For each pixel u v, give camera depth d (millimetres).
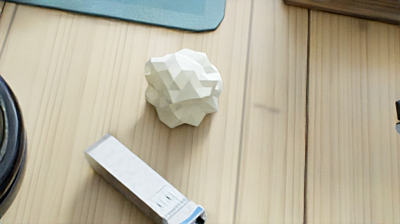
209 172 342
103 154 330
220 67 378
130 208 327
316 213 337
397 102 323
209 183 339
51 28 379
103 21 386
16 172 313
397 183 351
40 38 375
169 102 342
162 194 321
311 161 352
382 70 390
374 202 344
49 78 361
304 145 358
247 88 373
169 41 384
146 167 328
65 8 386
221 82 360
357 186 347
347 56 393
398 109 325
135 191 320
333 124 366
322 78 382
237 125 359
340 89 379
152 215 320
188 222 312
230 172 343
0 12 383
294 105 370
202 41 387
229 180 341
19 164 315
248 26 397
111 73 368
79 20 385
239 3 405
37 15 383
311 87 378
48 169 333
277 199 338
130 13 389
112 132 348
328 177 348
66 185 329
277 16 403
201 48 384
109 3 391
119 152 331
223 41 388
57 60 368
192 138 352
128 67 371
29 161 334
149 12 391
